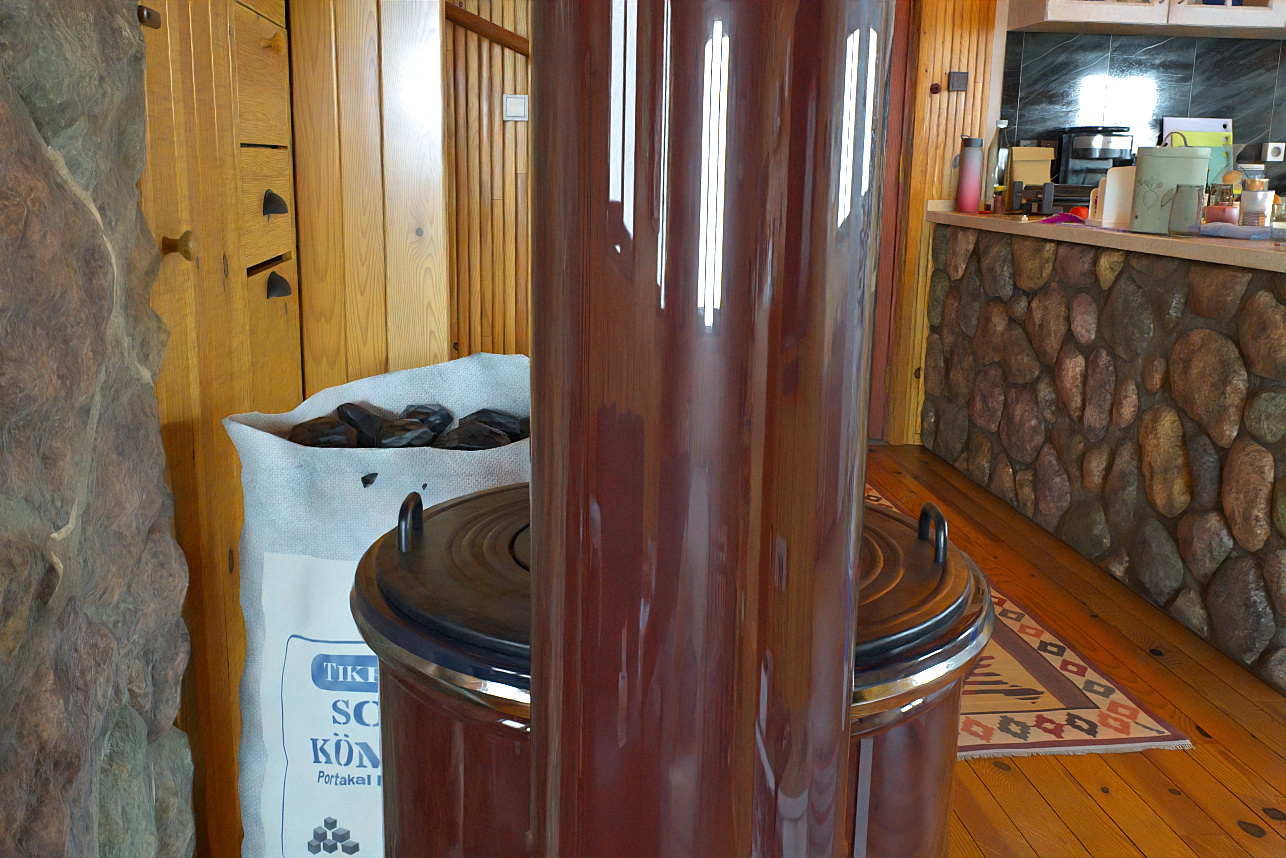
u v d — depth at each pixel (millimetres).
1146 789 2125
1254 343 2578
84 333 1021
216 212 1600
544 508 446
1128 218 3327
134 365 1177
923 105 4464
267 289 1927
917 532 830
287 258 2152
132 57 1186
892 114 4528
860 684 623
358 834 1408
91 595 1081
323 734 1385
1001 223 3860
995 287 3987
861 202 413
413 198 2189
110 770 1129
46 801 945
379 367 2254
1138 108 4557
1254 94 4588
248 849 1468
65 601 987
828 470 425
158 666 1265
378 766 1389
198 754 1500
